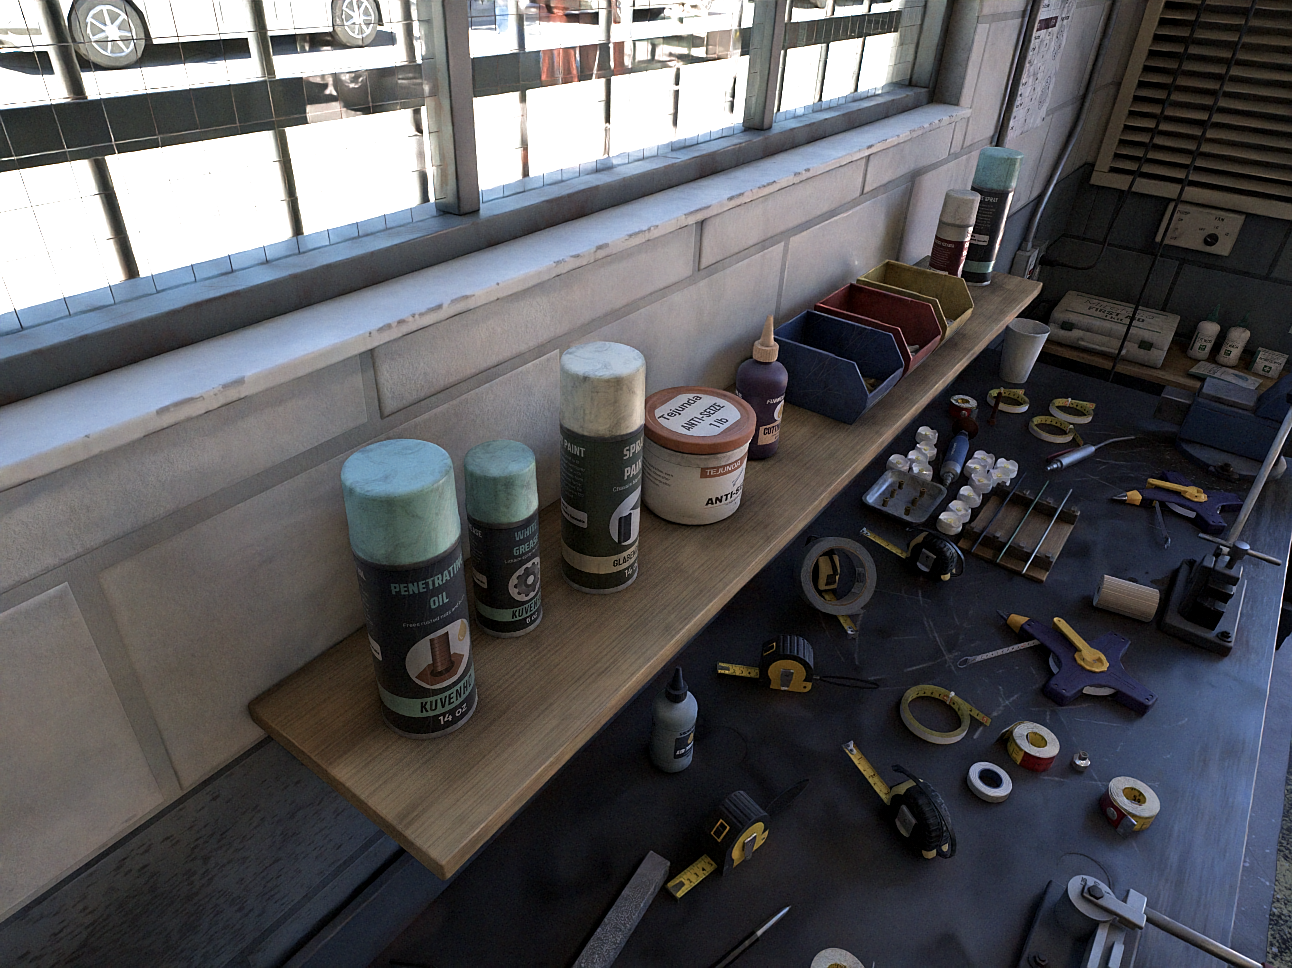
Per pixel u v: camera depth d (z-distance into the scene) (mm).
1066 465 1602
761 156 991
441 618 525
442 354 628
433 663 540
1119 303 2415
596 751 1022
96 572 475
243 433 518
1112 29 1939
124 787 540
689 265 866
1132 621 1262
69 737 497
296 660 620
